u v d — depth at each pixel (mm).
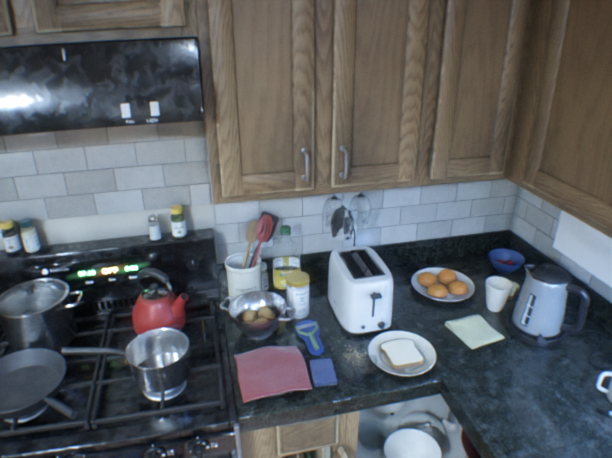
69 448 1075
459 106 1309
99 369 1326
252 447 1284
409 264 1888
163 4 1022
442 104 1286
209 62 1119
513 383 1279
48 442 1086
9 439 1109
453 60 1238
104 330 1454
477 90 1300
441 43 1232
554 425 1140
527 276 1428
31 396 1181
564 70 1149
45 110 988
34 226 1482
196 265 1563
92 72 1002
